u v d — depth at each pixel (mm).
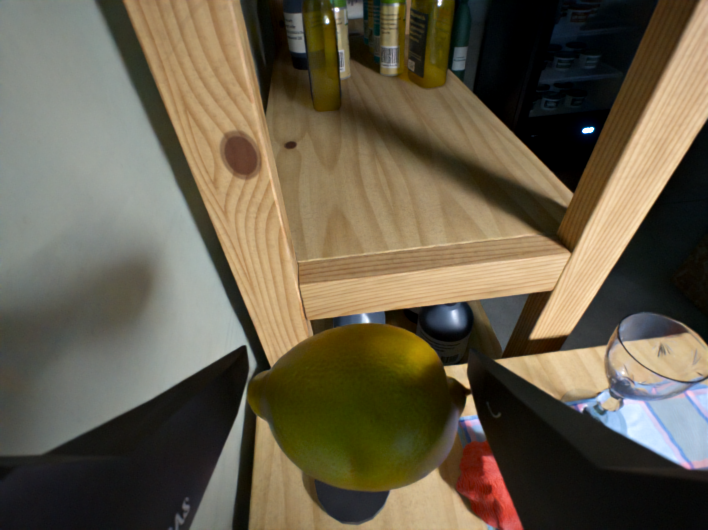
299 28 875
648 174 341
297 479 387
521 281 433
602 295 1596
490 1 2155
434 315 638
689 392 426
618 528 61
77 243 196
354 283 404
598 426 77
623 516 60
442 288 426
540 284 440
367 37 1061
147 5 215
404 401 98
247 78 249
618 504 61
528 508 87
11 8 168
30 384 156
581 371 454
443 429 101
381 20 801
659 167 336
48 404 164
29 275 162
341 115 721
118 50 260
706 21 252
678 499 50
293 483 385
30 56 177
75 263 192
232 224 332
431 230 451
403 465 98
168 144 327
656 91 285
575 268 426
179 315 310
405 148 607
